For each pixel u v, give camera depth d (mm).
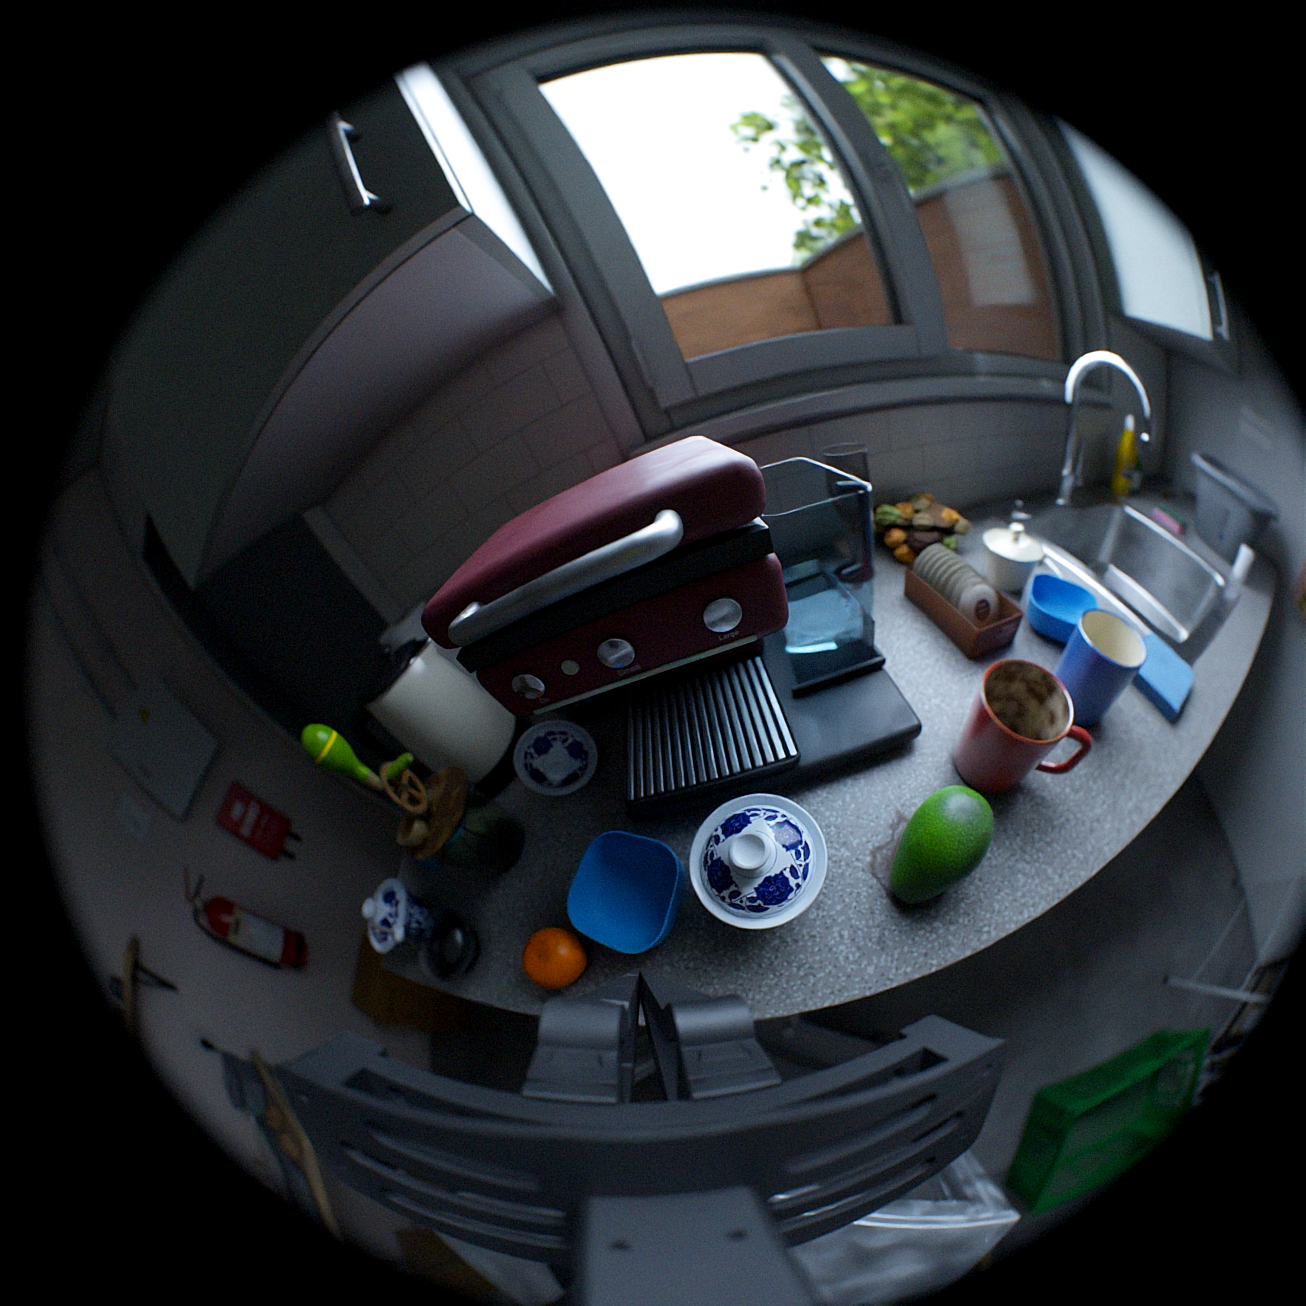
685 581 153
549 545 129
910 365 377
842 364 390
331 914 688
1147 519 280
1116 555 408
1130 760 153
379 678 313
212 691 475
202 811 328
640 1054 262
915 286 254
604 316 323
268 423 97
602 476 203
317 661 692
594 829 341
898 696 292
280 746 749
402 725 328
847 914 209
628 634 165
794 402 373
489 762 411
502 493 442
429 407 322
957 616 312
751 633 174
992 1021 400
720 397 432
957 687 300
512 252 118
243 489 126
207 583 376
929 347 333
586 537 128
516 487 440
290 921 503
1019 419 367
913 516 426
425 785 316
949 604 321
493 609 110
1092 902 443
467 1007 847
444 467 391
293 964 375
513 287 174
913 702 311
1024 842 179
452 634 115
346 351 109
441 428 349
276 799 665
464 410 341
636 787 324
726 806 247
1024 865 168
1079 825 158
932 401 383
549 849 339
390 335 134
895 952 175
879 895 210
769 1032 564
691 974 213
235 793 481
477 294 155
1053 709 177
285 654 643
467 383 315
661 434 469
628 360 378
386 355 158
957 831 161
